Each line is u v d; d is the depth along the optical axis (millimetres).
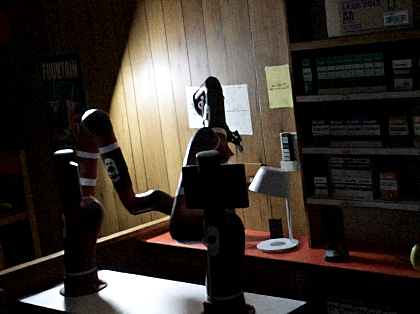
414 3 2905
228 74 3812
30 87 4983
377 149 3113
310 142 3420
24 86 5026
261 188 3403
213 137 3175
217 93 3470
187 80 4011
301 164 3390
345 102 3370
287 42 3314
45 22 4741
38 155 5069
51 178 5019
